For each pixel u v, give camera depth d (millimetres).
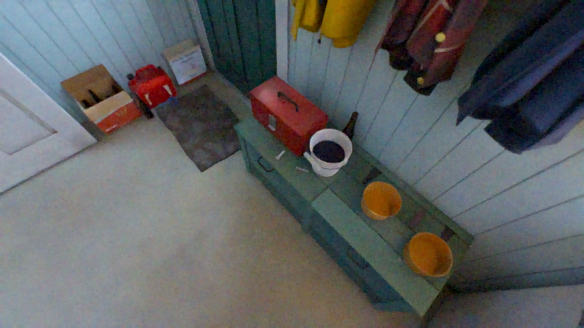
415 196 1054
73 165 1609
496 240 902
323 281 1298
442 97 744
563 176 627
